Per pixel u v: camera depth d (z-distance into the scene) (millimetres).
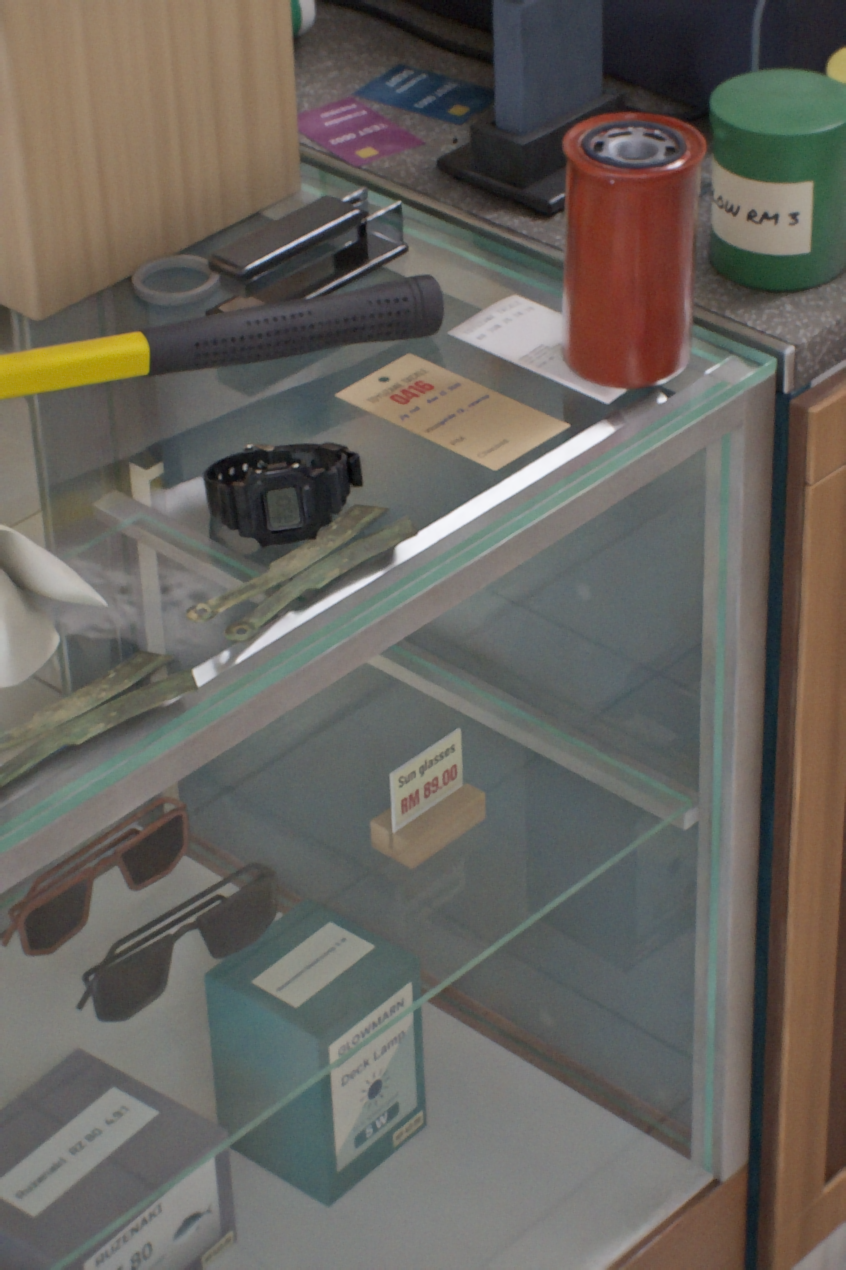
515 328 1841
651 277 1738
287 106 1951
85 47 1809
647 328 1755
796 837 1999
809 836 2010
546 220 1950
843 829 2053
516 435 1748
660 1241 2114
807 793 1986
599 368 1773
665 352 1769
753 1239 2227
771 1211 2190
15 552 1557
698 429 1777
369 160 2020
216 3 1873
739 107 1836
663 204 1715
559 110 1968
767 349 1825
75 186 1845
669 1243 2125
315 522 1659
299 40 2170
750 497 1844
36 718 1549
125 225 1887
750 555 1868
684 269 1749
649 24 2058
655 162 1711
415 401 1781
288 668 1586
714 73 2037
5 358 1723
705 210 1954
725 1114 2114
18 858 1491
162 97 1869
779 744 1969
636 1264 2101
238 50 1901
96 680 1573
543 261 1924
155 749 1534
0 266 1867
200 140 1906
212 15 1874
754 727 1948
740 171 1835
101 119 1840
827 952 2088
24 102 1791
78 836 1516
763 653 1922
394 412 1772
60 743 1532
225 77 1902
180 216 1919
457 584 1665
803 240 1850
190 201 1920
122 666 1583
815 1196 2215
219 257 1836
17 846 1487
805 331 1831
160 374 1764
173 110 1880
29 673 1579
